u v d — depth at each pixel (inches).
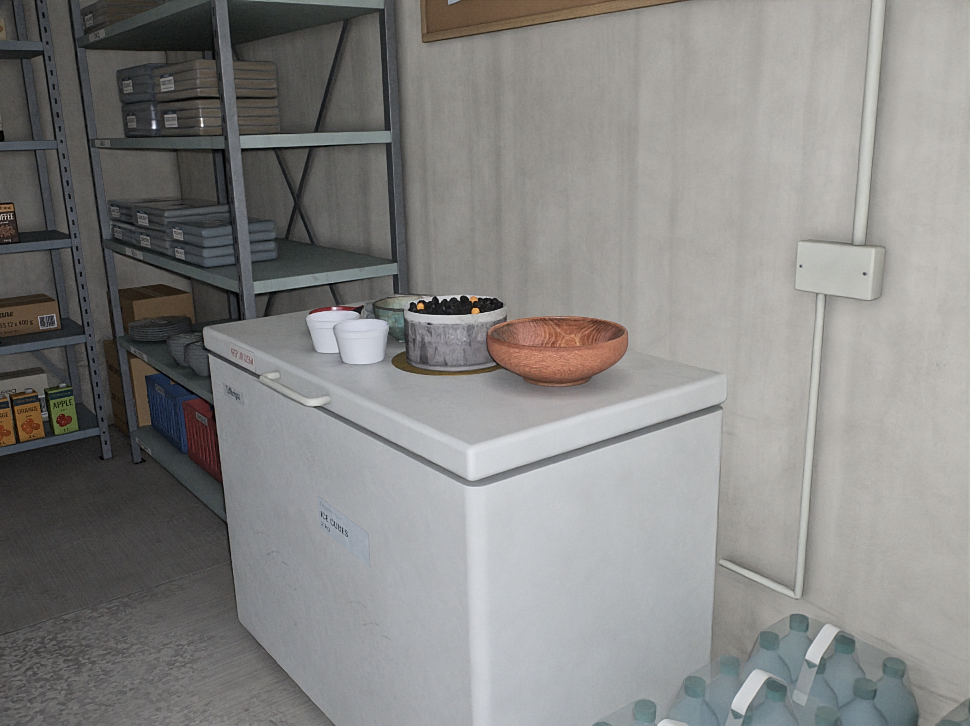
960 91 50.27
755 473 66.96
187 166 154.75
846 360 59.13
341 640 70.30
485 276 90.08
